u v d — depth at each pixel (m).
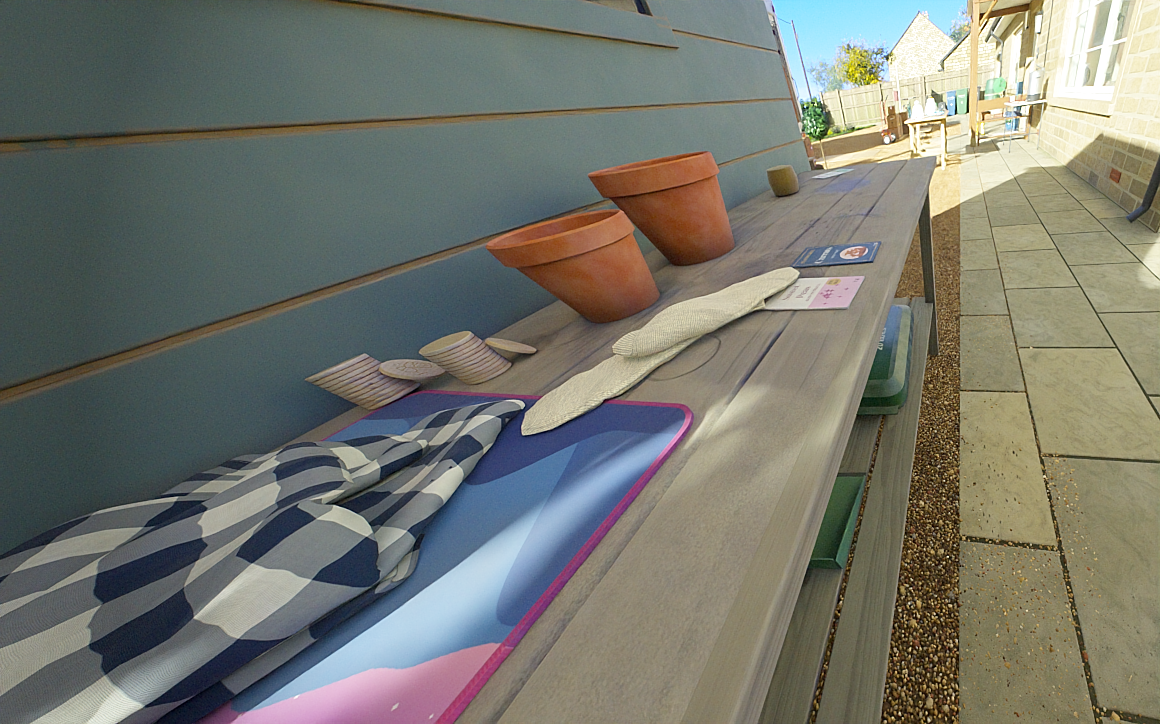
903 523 0.679
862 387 0.259
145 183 0.228
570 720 0.117
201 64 0.244
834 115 17.622
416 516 0.176
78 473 0.211
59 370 0.207
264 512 0.159
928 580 0.860
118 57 0.220
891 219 0.558
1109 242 2.341
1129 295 1.777
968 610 0.796
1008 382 1.379
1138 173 2.599
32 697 0.111
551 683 0.126
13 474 0.196
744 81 0.859
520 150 0.423
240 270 0.258
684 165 0.420
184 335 0.241
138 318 0.226
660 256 0.560
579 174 0.488
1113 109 3.021
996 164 5.103
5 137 0.194
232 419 0.255
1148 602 0.765
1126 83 2.790
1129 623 0.740
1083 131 3.760
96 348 0.215
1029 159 5.084
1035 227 2.760
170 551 0.144
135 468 0.225
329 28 0.294
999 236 2.701
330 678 0.134
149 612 0.127
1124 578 0.806
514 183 0.417
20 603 0.143
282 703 0.129
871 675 0.504
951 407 1.314
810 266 0.431
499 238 0.329
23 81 0.198
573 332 0.368
